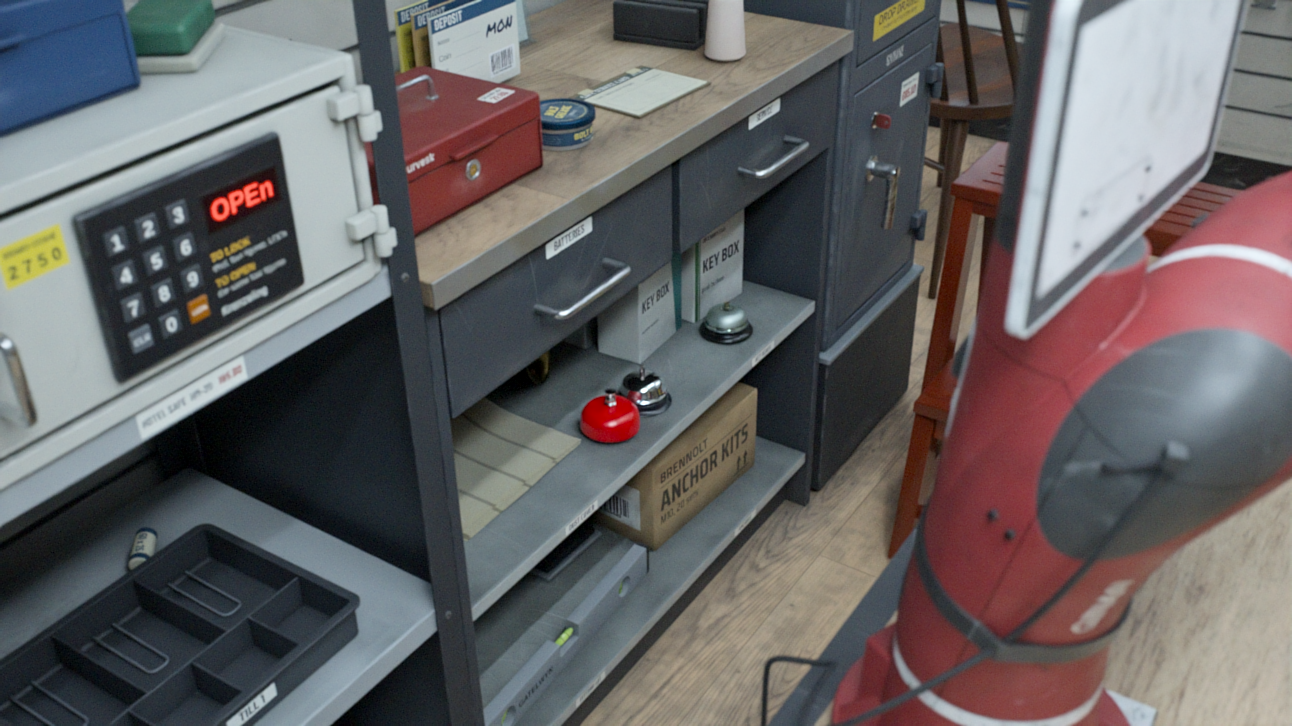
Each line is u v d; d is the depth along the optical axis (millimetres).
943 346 2181
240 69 1016
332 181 1069
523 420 1815
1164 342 656
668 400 1849
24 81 899
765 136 1764
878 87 2074
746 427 2165
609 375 1918
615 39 1845
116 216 891
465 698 1486
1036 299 590
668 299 1971
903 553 1090
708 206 1682
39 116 916
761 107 1729
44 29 899
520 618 1920
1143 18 578
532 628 1902
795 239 2073
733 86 1677
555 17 1947
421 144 1286
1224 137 3429
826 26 1891
